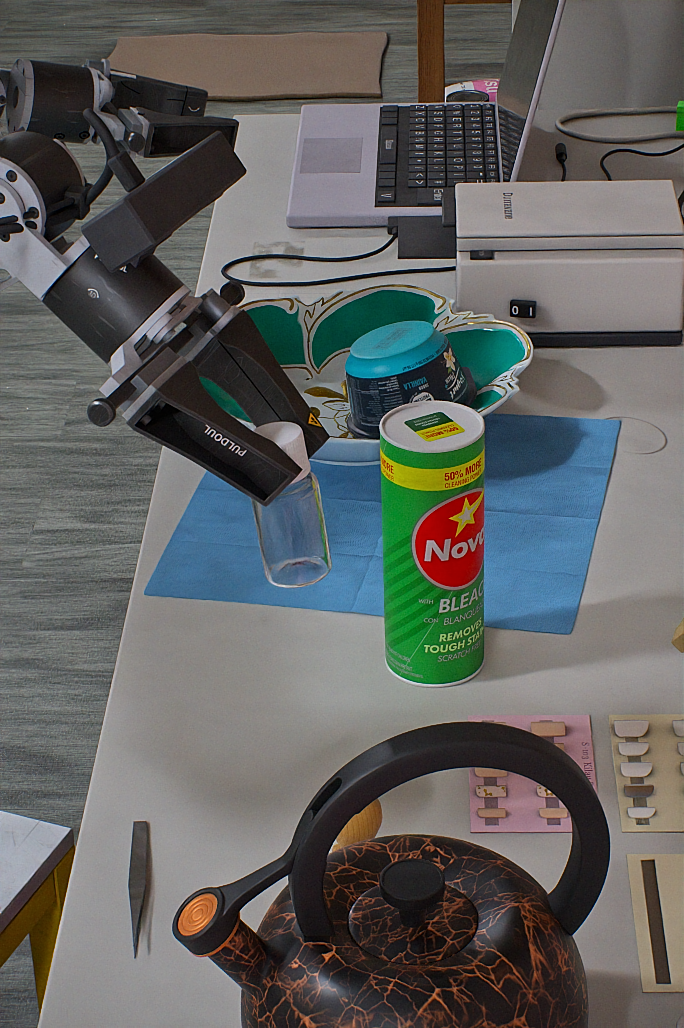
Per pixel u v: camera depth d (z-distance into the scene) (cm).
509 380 174.8
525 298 188.5
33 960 186.8
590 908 110.6
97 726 276.0
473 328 184.1
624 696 146.3
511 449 175.3
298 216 213.7
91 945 126.8
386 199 215.4
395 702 146.5
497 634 153.1
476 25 506.4
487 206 192.4
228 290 119.4
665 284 187.4
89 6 526.8
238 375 115.6
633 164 226.7
